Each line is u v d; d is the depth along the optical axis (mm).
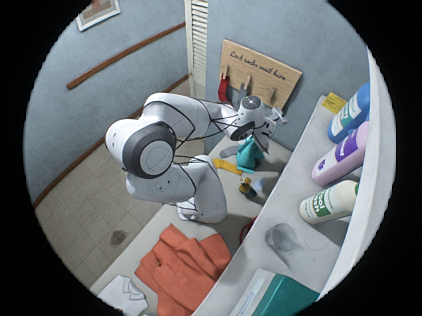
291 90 789
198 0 910
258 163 1032
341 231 412
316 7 491
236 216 869
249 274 361
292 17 574
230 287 345
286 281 237
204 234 817
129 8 1409
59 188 1753
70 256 1391
